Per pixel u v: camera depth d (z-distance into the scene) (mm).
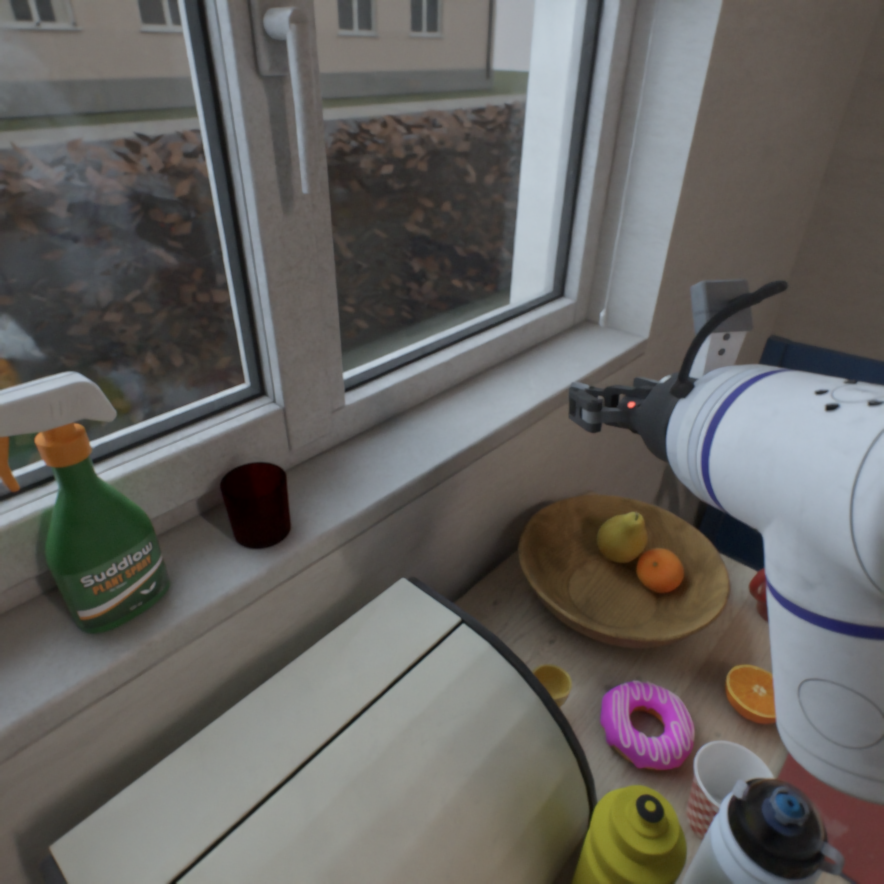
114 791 557
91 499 476
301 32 462
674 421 415
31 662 502
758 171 1152
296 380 654
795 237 1520
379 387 800
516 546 1004
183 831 449
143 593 535
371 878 451
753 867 456
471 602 876
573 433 996
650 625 826
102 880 422
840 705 334
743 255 1279
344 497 688
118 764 548
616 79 908
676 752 663
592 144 950
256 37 482
